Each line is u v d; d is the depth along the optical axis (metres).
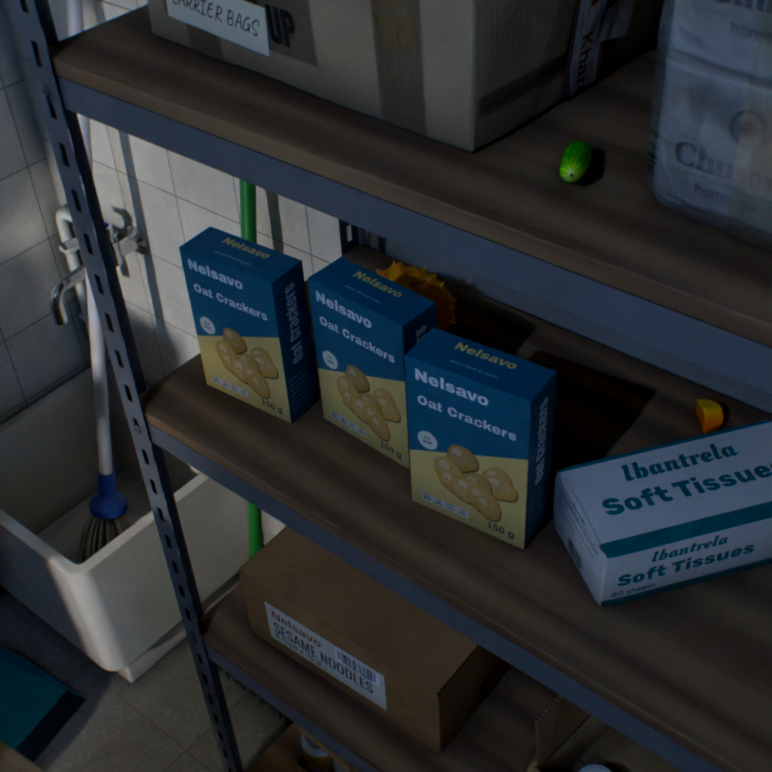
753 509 0.983
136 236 1.891
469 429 0.997
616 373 1.250
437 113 0.792
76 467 2.283
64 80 0.977
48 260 2.063
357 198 0.800
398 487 1.128
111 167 1.841
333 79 0.849
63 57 0.972
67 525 2.285
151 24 0.989
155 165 1.749
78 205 1.100
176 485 2.285
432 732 1.335
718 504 0.990
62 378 2.205
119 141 1.781
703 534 0.967
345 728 1.393
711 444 1.050
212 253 1.138
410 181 0.770
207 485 1.980
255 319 1.141
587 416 1.197
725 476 1.016
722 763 0.878
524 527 1.034
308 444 1.186
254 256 1.129
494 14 0.736
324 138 0.827
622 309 0.689
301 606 1.377
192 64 0.946
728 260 0.674
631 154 0.783
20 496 2.194
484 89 0.768
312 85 0.874
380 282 1.081
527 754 1.351
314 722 1.411
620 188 0.747
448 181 0.767
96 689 2.114
